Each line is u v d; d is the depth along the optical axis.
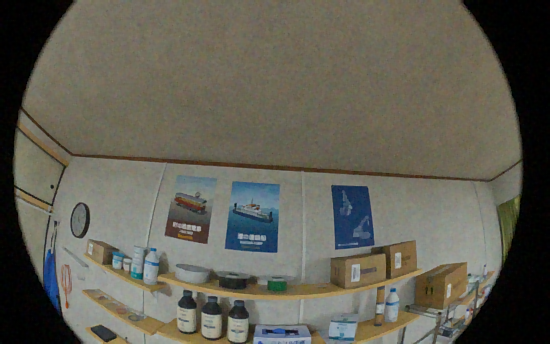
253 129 0.665
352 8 0.231
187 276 0.512
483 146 0.496
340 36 0.303
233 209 0.825
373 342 0.462
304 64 0.394
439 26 0.171
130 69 0.368
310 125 0.622
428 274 0.539
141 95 0.476
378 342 0.455
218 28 0.304
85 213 0.689
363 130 0.613
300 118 0.592
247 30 0.313
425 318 0.463
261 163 0.926
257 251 0.735
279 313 0.593
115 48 0.283
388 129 0.583
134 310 0.490
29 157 0.393
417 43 0.247
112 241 0.668
